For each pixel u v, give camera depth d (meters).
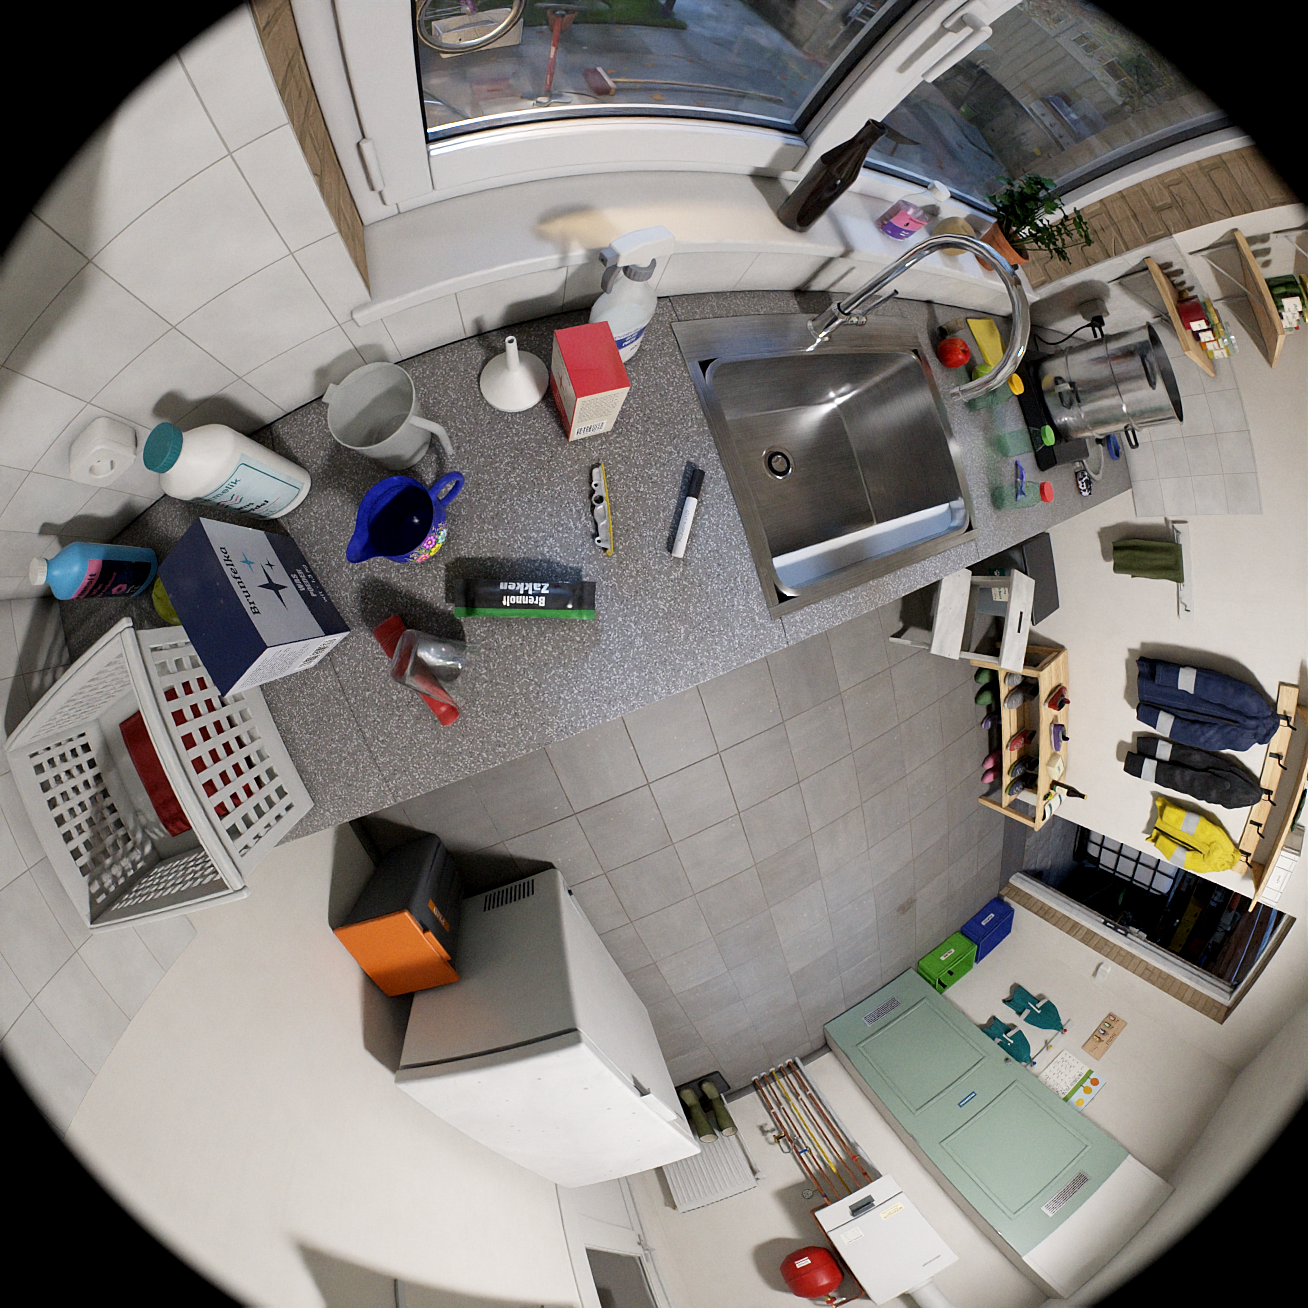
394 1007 0.978
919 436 0.832
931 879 2.249
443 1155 0.657
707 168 0.412
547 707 0.625
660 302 0.588
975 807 2.274
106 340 0.115
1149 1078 0.737
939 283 0.638
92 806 0.321
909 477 0.911
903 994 2.181
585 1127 0.823
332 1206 0.244
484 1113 0.733
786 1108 1.887
